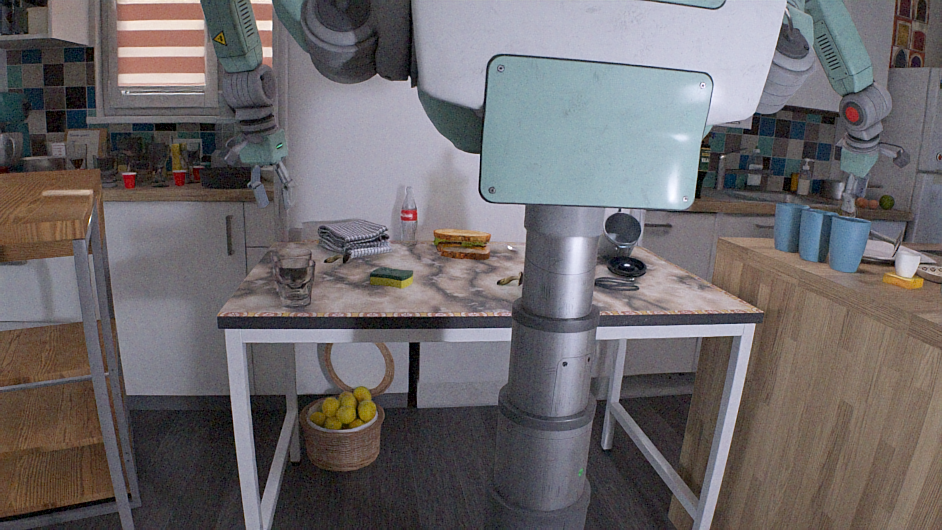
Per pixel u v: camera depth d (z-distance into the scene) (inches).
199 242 79.37
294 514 66.59
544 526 31.84
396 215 71.04
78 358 61.11
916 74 96.92
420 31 22.89
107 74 93.43
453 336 46.46
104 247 71.74
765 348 52.03
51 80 89.78
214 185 78.16
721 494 58.07
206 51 94.81
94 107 92.41
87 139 91.45
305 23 25.73
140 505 64.64
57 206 41.72
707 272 94.80
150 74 93.36
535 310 30.29
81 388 71.77
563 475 31.60
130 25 90.58
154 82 93.84
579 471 32.26
